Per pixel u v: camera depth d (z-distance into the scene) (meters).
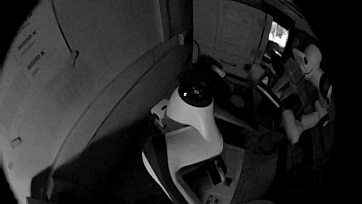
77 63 0.200
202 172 0.459
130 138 0.588
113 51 0.295
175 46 0.652
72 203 0.230
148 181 0.446
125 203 0.393
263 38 0.404
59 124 0.199
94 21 0.172
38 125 0.130
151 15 0.351
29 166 0.084
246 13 0.333
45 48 0.089
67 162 0.217
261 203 0.079
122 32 0.284
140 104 0.577
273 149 0.555
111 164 0.480
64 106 0.205
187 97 0.179
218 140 0.190
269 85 1.074
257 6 1.163
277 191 0.658
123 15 0.241
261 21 0.305
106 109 0.340
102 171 0.421
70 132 0.233
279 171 0.828
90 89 0.275
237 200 0.457
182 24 0.657
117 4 0.191
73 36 0.146
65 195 0.158
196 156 0.174
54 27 0.078
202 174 0.453
